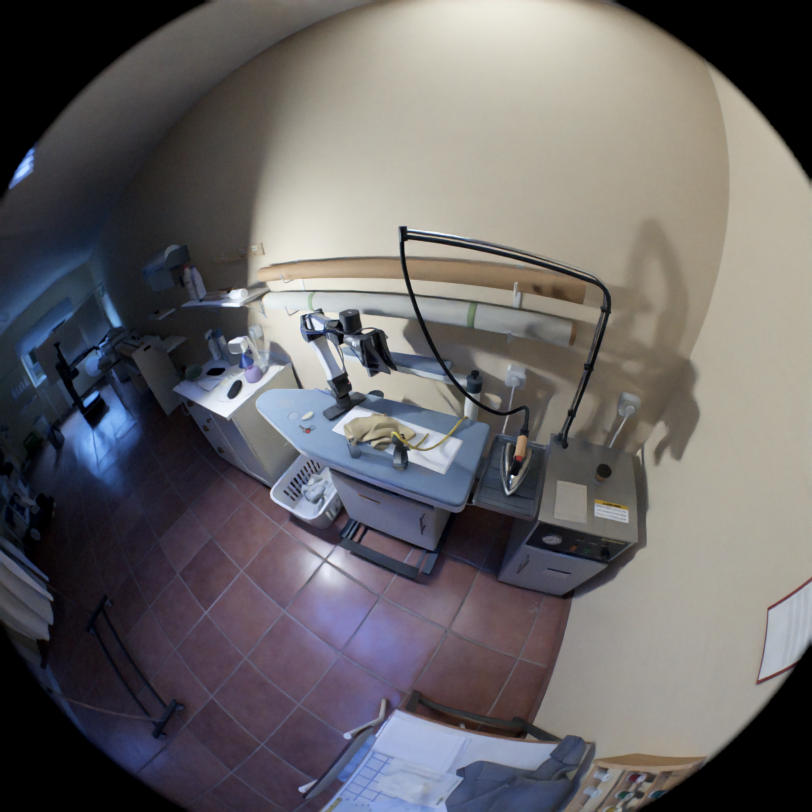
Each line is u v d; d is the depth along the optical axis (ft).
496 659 3.505
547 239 2.426
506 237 2.606
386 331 4.127
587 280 2.187
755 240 0.797
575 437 3.875
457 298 3.342
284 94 1.913
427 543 4.722
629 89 0.777
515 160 1.985
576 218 2.134
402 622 4.190
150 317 6.457
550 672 2.977
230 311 5.388
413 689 3.213
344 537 5.357
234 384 4.853
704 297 1.834
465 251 2.904
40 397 7.914
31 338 6.163
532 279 2.547
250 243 3.950
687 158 0.994
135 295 7.470
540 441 4.226
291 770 1.638
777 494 0.690
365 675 3.422
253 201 3.346
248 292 4.429
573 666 2.513
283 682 3.169
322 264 3.462
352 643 3.884
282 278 3.728
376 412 3.982
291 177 2.906
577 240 2.282
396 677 3.397
